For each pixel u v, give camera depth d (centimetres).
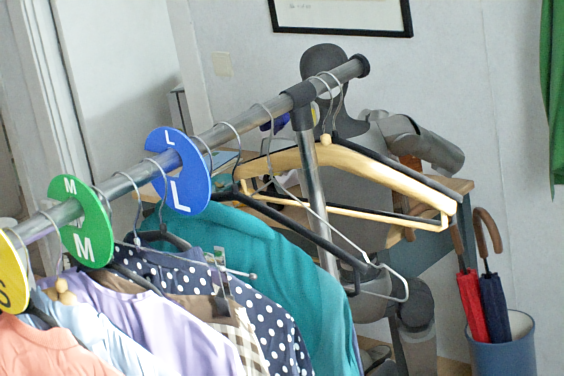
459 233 264.5
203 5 337.4
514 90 271.0
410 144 242.3
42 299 124.4
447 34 278.5
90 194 119.1
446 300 315.1
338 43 305.4
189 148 129.6
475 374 283.7
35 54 412.4
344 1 296.4
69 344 115.7
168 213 141.2
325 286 127.6
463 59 278.1
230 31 333.6
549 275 285.6
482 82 276.8
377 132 239.7
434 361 265.9
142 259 137.4
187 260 123.9
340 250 131.6
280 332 123.9
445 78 284.5
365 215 152.8
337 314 127.7
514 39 265.1
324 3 301.6
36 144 437.8
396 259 269.9
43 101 419.0
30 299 118.7
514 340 291.5
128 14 436.0
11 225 430.0
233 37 333.8
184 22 344.3
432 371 267.4
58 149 425.8
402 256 273.4
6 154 563.7
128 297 126.7
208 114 353.6
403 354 278.0
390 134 240.3
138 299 125.3
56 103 420.7
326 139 152.0
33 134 436.4
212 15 336.4
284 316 122.8
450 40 278.6
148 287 123.3
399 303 257.1
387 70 297.0
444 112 289.1
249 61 333.0
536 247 285.1
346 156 150.5
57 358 118.6
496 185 286.5
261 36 325.3
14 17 411.0
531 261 288.1
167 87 455.9
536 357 299.6
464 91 281.9
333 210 156.8
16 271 112.2
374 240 246.6
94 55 426.0
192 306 126.1
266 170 163.0
